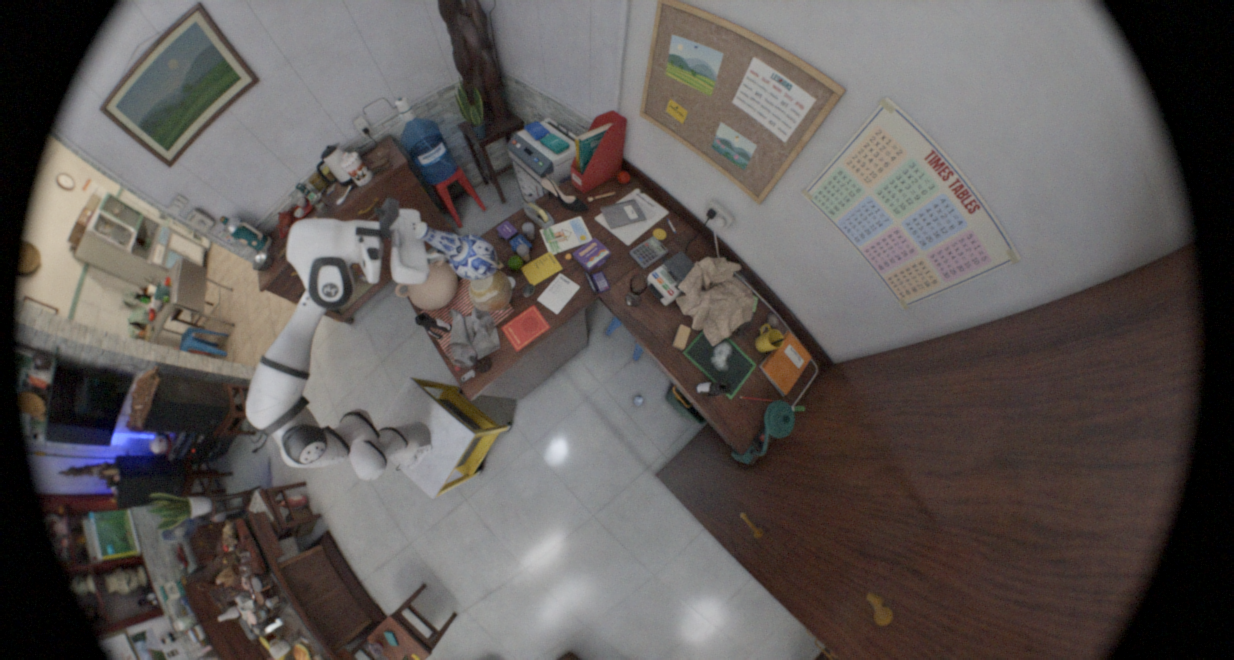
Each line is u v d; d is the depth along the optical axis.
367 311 1.711
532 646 1.168
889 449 0.451
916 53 0.216
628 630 1.244
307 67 0.601
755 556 0.528
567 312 1.012
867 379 0.705
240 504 1.094
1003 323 0.318
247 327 1.566
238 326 1.555
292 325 0.379
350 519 1.287
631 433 1.615
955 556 0.179
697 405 0.956
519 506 1.448
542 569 1.343
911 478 0.350
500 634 1.177
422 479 0.958
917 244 0.459
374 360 1.617
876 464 0.456
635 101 0.880
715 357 0.993
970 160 0.255
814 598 0.324
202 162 0.449
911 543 0.259
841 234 0.638
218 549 0.564
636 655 1.185
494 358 0.947
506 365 0.944
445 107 1.352
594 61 0.833
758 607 1.300
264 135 0.654
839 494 0.485
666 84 0.721
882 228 0.521
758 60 0.470
